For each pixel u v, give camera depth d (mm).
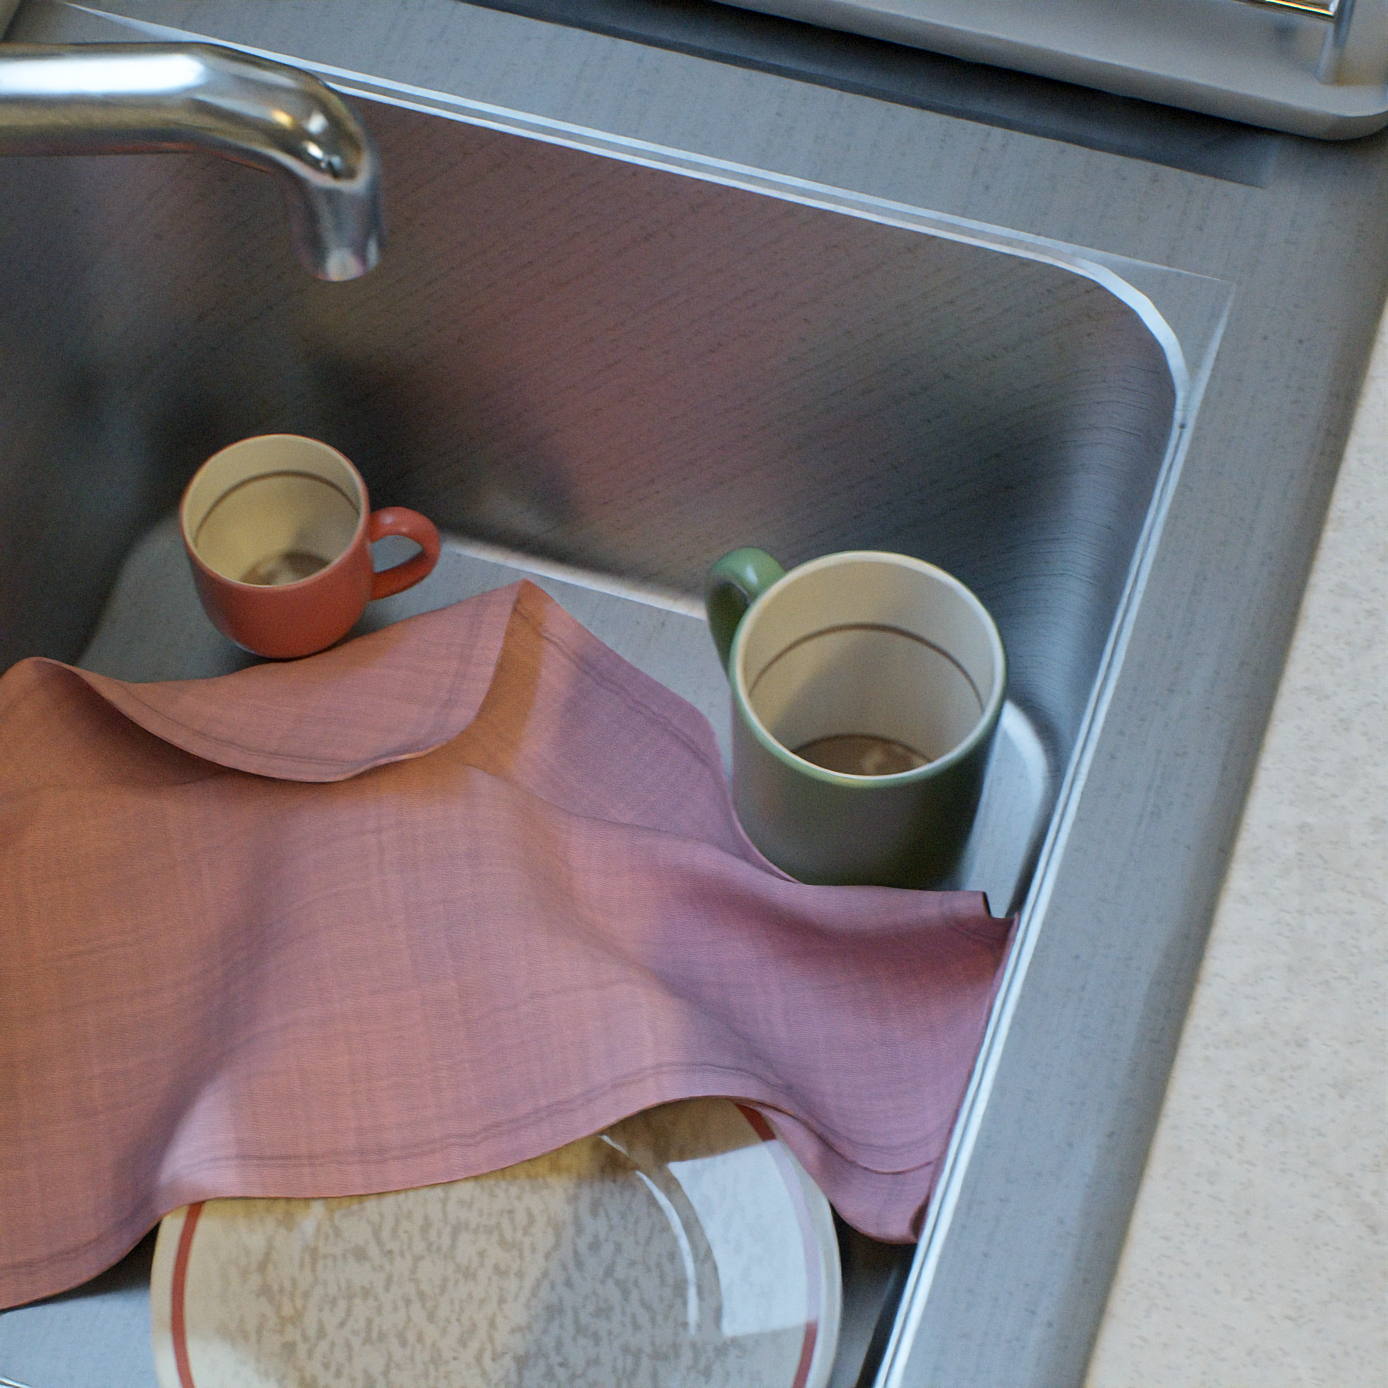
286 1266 895
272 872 956
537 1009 907
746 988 950
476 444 1003
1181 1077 731
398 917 930
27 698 984
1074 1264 706
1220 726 775
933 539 962
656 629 1022
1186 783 767
